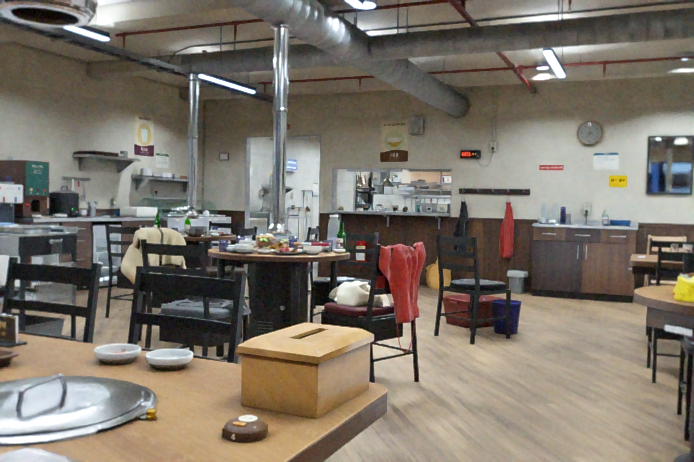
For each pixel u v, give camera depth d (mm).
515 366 4562
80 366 1327
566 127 8524
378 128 9561
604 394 3915
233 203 10588
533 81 8203
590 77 7874
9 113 7487
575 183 8499
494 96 8868
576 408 3622
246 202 10520
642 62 7583
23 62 7628
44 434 916
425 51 5616
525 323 6313
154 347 4879
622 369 4552
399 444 3005
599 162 8376
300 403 1046
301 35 4919
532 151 8703
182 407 1078
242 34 6908
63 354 1426
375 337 3975
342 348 1098
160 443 915
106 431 957
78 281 2276
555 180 8596
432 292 8470
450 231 9177
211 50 7667
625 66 7656
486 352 4987
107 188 8898
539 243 8270
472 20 5455
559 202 8584
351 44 5464
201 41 7251
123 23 5988
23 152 7676
